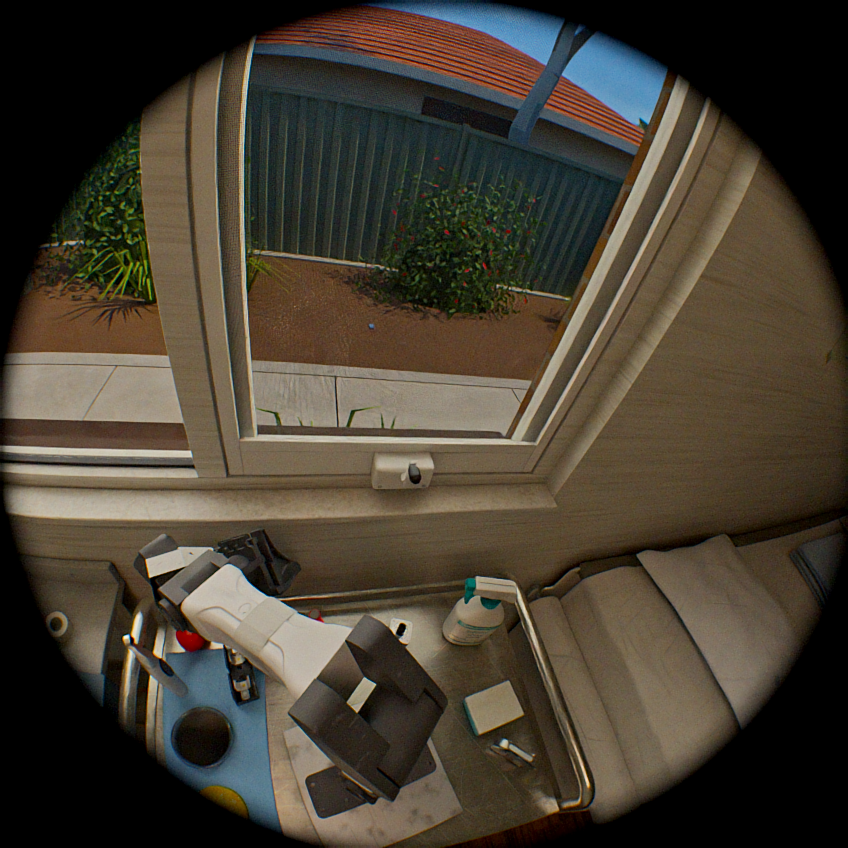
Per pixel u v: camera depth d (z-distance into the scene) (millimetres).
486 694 641
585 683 825
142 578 656
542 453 724
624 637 828
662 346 533
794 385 691
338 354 486
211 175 317
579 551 983
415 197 378
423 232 405
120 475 532
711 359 577
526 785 556
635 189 414
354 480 650
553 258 457
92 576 594
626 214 434
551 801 539
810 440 898
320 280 417
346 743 233
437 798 514
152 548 411
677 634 819
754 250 446
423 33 277
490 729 598
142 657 413
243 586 347
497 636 754
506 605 1152
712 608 794
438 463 674
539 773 574
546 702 1065
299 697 240
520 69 311
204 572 373
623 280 499
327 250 396
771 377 651
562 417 661
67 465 516
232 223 372
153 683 557
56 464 509
